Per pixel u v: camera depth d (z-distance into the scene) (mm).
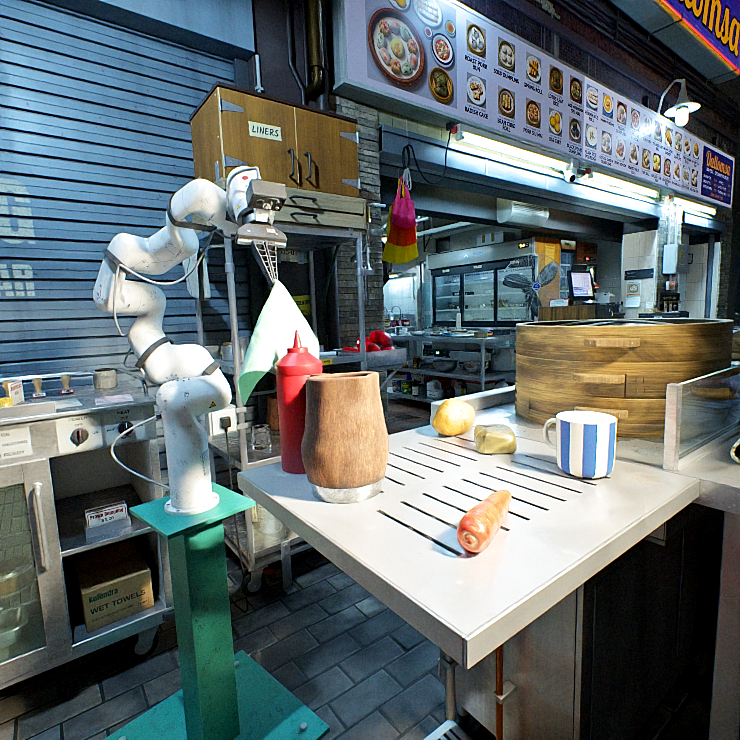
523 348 1063
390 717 1245
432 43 2530
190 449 1054
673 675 1211
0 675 1200
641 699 1074
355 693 1329
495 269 6357
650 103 4465
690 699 1270
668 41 4445
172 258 1069
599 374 897
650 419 879
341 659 1463
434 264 7208
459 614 394
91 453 1735
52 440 1249
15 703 1336
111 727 1248
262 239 894
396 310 9057
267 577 1932
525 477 705
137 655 1471
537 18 3251
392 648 1501
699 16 4417
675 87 4777
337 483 621
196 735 1145
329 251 2302
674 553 1128
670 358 861
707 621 1356
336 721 1239
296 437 745
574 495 632
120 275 1038
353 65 2235
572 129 3436
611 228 6257
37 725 1259
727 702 696
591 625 892
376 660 1451
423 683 1356
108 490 1755
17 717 1291
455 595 421
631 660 1018
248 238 881
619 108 3836
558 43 3469
